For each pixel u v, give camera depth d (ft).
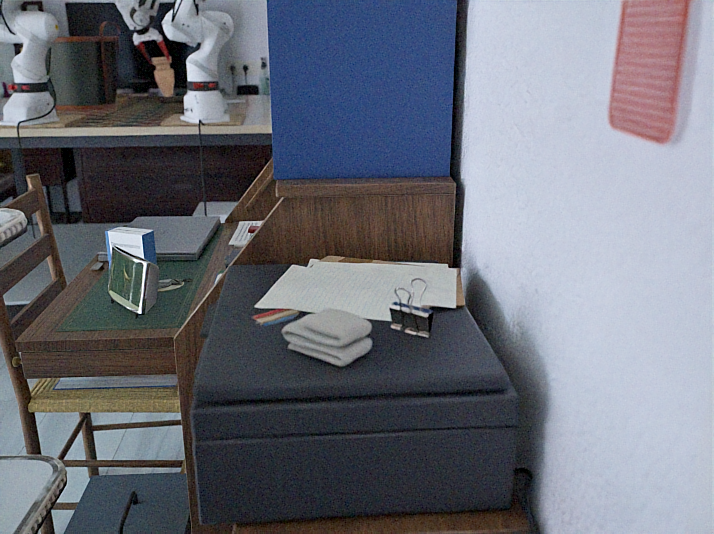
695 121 1.452
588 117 2.007
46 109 8.585
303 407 2.335
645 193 1.677
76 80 10.038
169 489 5.163
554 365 2.342
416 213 3.653
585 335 2.068
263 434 2.354
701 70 1.426
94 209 13.387
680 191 1.518
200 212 10.184
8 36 8.298
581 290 2.091
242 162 13.274
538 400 2.519
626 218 1.781
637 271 1.727
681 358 1.530
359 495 2.460
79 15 12.973
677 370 1.548
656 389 1.645
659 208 1.611
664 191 1.586
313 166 3.655
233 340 2.643
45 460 3.850
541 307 2.461
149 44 13.210
